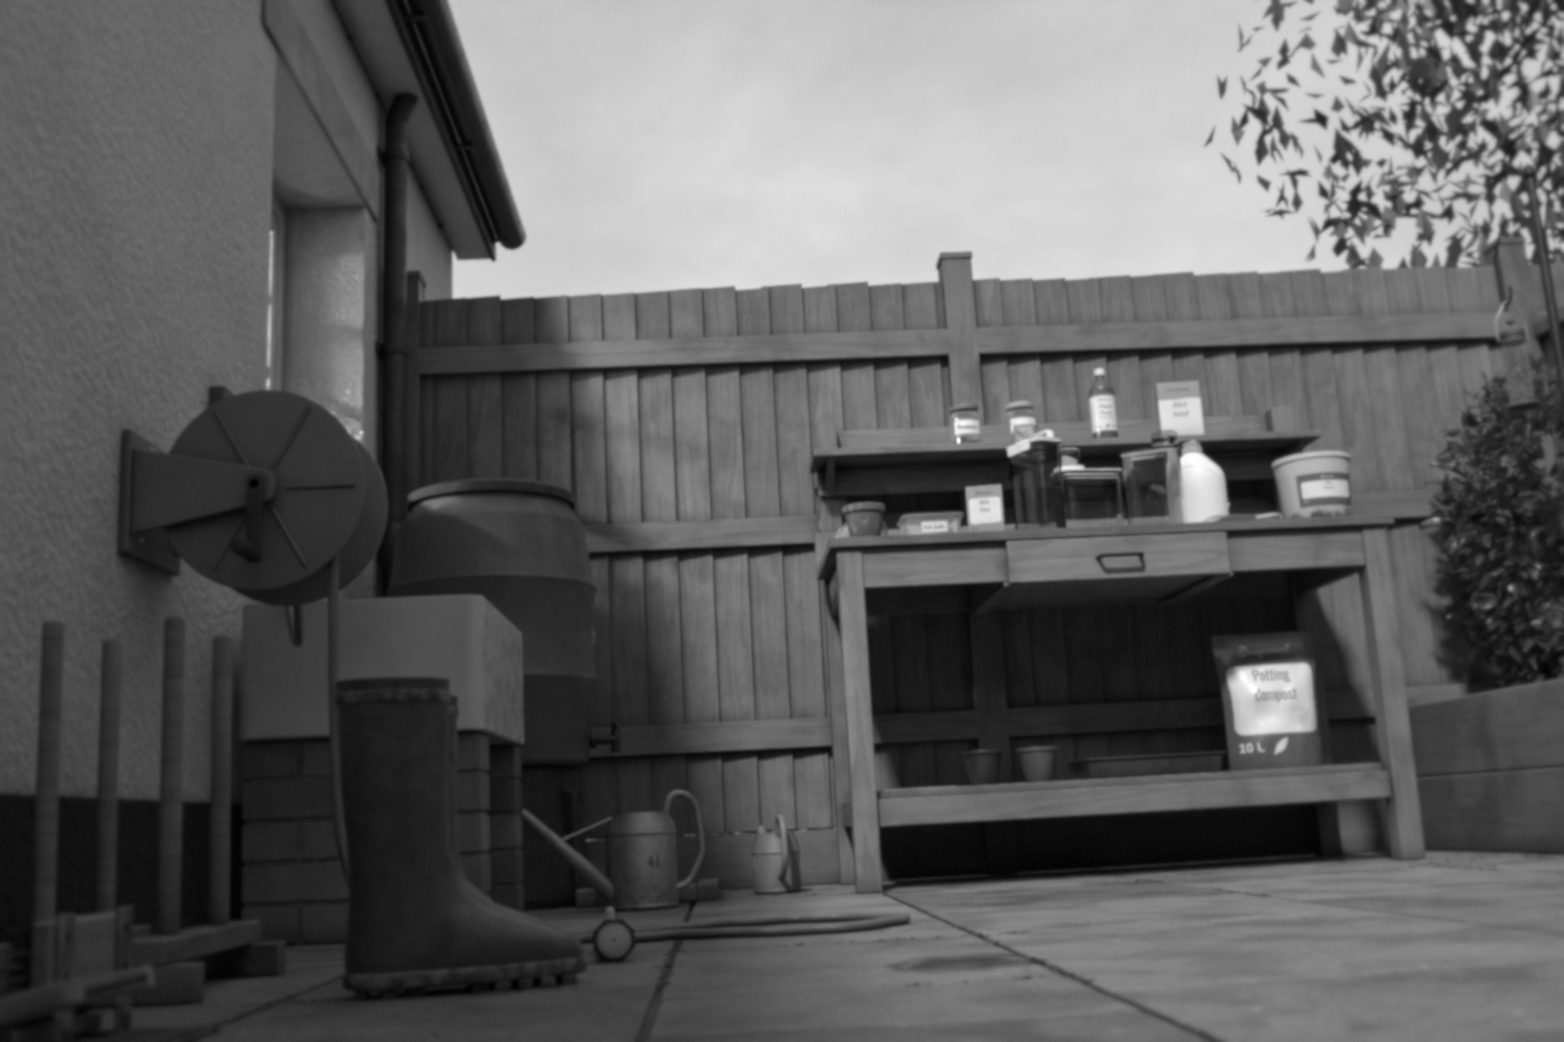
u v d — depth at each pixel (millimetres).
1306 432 4168
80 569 2162
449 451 4322
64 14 2166
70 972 1362
